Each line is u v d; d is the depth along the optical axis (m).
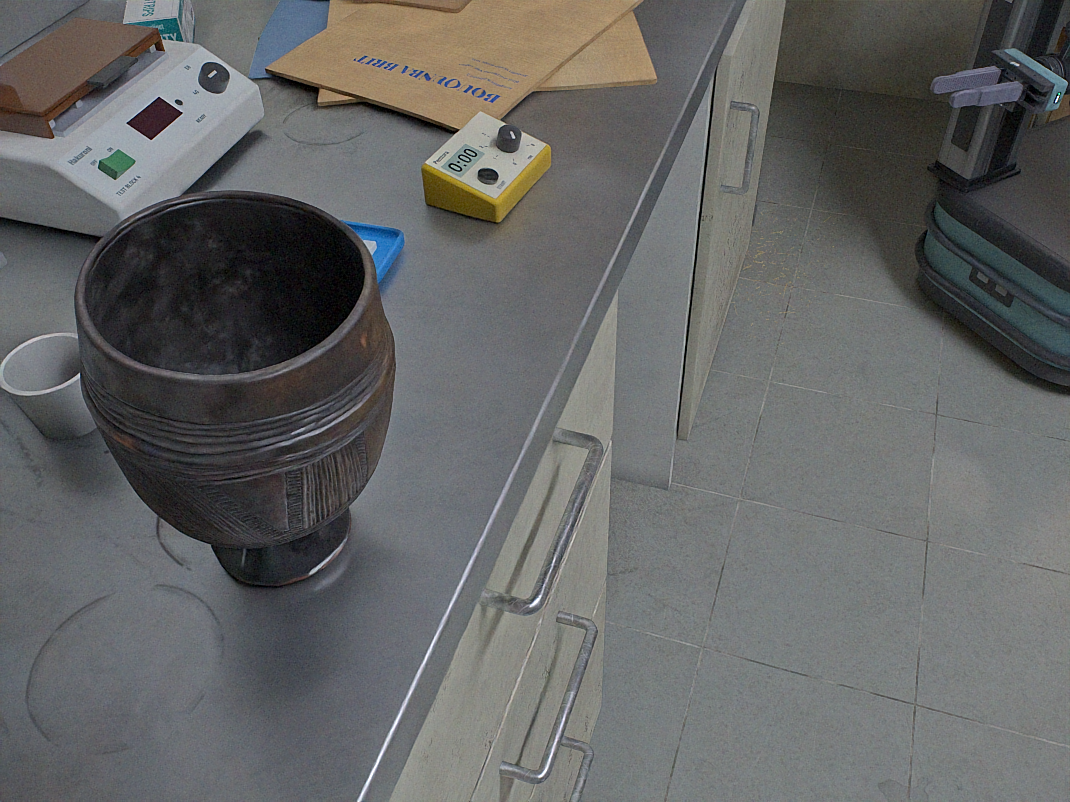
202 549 0.488
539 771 0.740
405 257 0.657
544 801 0.982
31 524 0.503
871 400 1.821
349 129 0.780
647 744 1.359
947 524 1.613
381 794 0.417
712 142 1.242
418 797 0.551
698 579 1.550
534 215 0.687
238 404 0.353
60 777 0.407
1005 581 1.532
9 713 0.428
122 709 0.428
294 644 0.448
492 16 0.894
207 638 0.452
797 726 1.372
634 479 1.689
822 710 1.388
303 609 0.462
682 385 1.539
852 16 2.533
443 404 0.556
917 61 2.556
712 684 1.421
